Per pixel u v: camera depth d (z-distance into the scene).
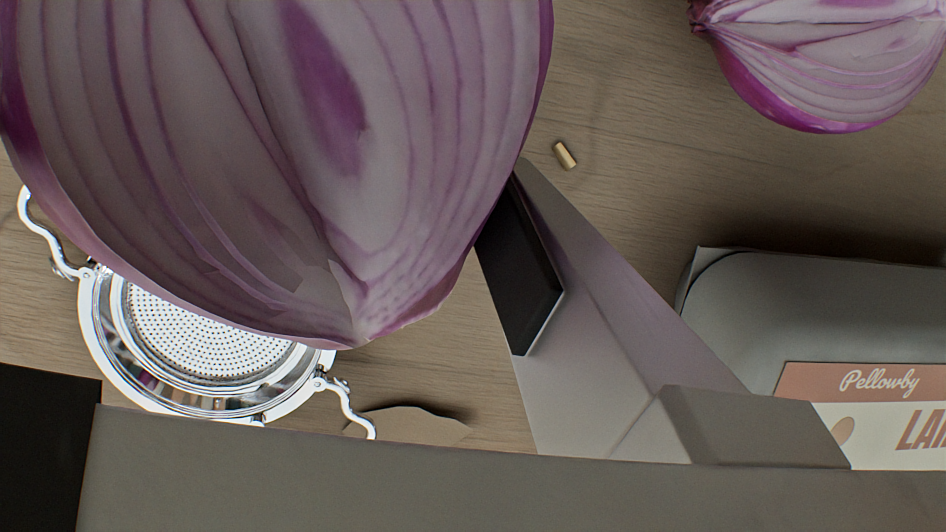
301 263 0.095
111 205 0.072
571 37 0.222
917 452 0.227
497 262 0.102
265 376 0.259
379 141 0.091
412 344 0.266
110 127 0.072
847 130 0.183
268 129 0.091
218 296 0.085
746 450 0.064
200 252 0.083
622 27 0.222
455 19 0.082
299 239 0.095
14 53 0.063
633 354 0.076
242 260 0.087
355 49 0.085
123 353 0.245
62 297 0.241
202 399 0.258
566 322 0.087
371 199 0.094
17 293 0.238
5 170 0.218
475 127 0.088
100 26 0.071
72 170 0.068
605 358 0.078
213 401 0.259
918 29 0.186
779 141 0.246
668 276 0.265
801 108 0.181
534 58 0.081
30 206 0.225
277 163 0.092
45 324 0.245
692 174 0.248
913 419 0.219
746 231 0.261
